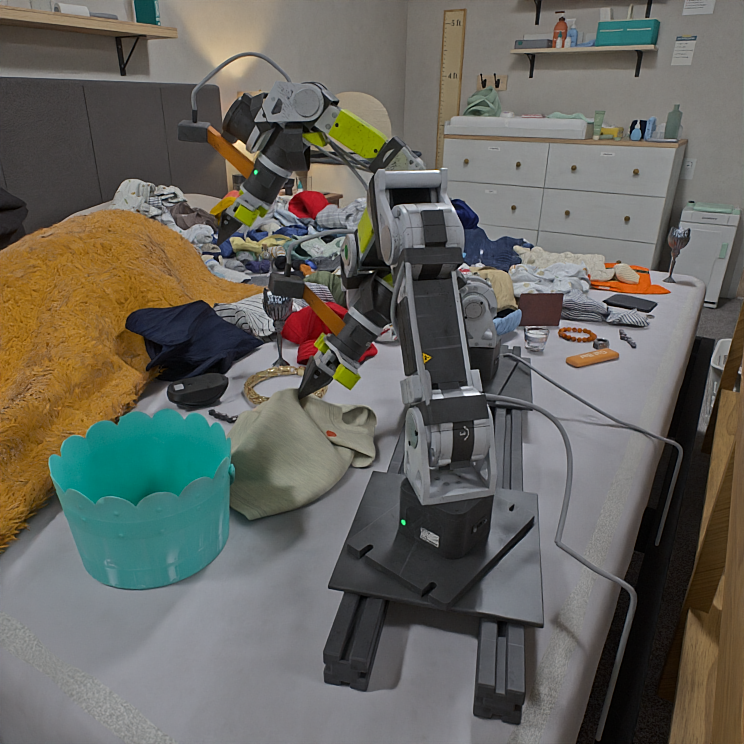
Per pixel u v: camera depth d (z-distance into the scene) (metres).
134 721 0.505
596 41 3.326
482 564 0.597
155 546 0.611
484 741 0.489
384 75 3.908
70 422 0.882
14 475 0.759
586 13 3.449
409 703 0.519
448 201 0.647
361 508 0.691
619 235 3.296
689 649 0.982
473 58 3.859
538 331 1.272
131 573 0.622
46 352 0.993
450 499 0.594
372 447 0.870
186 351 1.111
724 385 1.878
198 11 2.563
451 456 0.575
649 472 0.906
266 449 0.794
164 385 1.089
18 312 1.095
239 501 0.772
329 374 0.841
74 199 2.166
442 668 0.551
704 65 3.248
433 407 0.559
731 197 3.394
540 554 0.625
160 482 0.773
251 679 0.539
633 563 1.505
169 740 0.490
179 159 2.526
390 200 0.656
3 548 0.692
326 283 1.433
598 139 3.247
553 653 0.572
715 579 1.022
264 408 0.811
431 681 0.539
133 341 1.141
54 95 2.022
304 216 2.150
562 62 3.601
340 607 0.564
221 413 0.975
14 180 1.973
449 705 0.518
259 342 1.245
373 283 0.826
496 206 3.599
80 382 0.942
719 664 0.488
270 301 1.101
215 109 2.631
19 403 0.839
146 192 2.035
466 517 0.586
